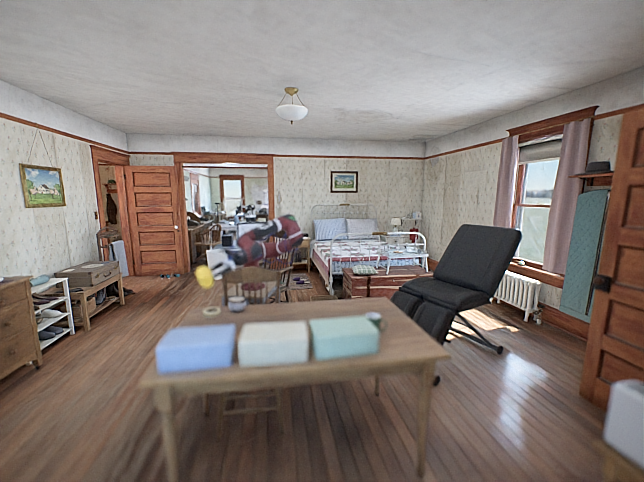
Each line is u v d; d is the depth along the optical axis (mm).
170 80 2796
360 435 1823
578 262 2950
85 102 3454
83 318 3195
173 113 3922
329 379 1380
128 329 3269
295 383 1356
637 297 1807
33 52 2246
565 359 2664
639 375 1810
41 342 2824
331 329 1396
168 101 3421
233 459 1659
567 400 2132
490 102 3469
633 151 1813
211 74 2658
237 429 1871
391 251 3907
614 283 1934
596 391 2056
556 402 2112
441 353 1394
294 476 1558
